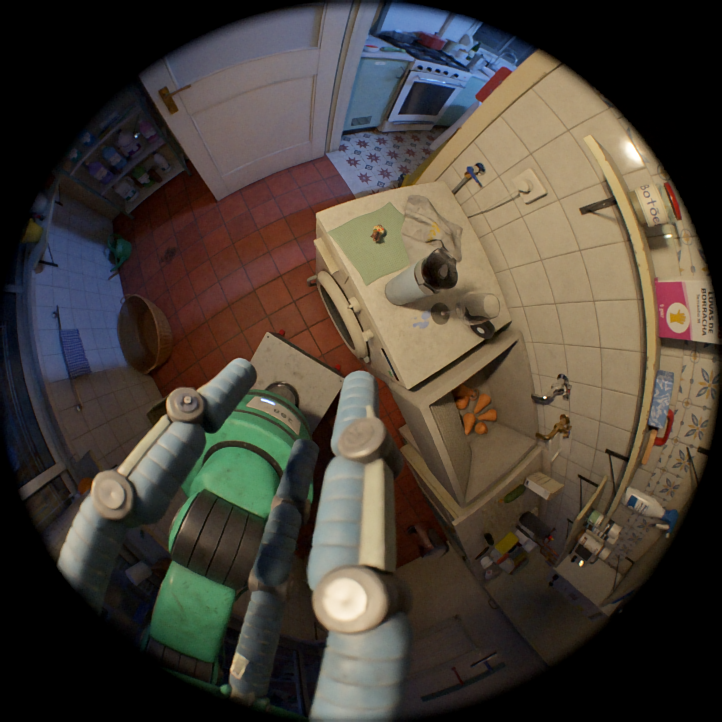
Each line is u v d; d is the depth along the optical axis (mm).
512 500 752
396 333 631
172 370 1237
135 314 1045
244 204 1197
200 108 356
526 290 610
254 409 461
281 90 484
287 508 85
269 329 1355
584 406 521
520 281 616
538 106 145
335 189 1308
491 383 1033
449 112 1044
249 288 1295
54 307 362
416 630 999
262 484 339
